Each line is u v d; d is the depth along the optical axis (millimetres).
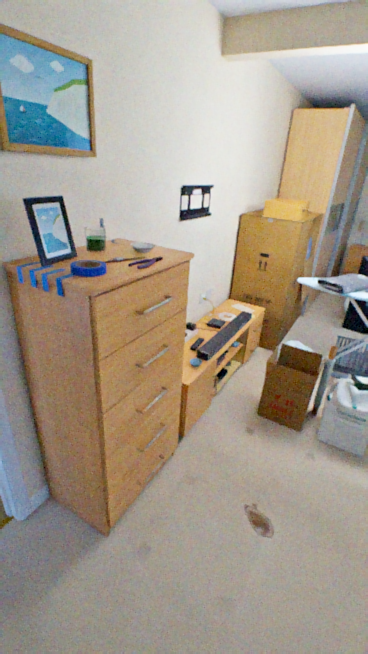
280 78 2811
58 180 1210
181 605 1268
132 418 1339
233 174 2522
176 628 1201
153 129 1584
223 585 1340
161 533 1519
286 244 2728
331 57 2308
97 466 1285
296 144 3388
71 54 1079
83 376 1108
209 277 2669
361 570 1423
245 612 1260
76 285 949
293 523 1604
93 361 1052
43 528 1500
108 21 1197
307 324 3790
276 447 2050
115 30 1235
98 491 1359
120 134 1410
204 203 2245
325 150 3270
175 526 1554
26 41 947
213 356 2108
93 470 1314
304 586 1354
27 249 1179
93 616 1216
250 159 2730
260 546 1494
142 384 1333
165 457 1780
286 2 1612
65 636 1156
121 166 1469
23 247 1163
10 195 1069
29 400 1382
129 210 1599
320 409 2415
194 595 1301
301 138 3345
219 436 2104
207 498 1699
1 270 1115
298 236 2657
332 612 1275
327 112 3147
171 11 1461
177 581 1343
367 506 1712
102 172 1383
